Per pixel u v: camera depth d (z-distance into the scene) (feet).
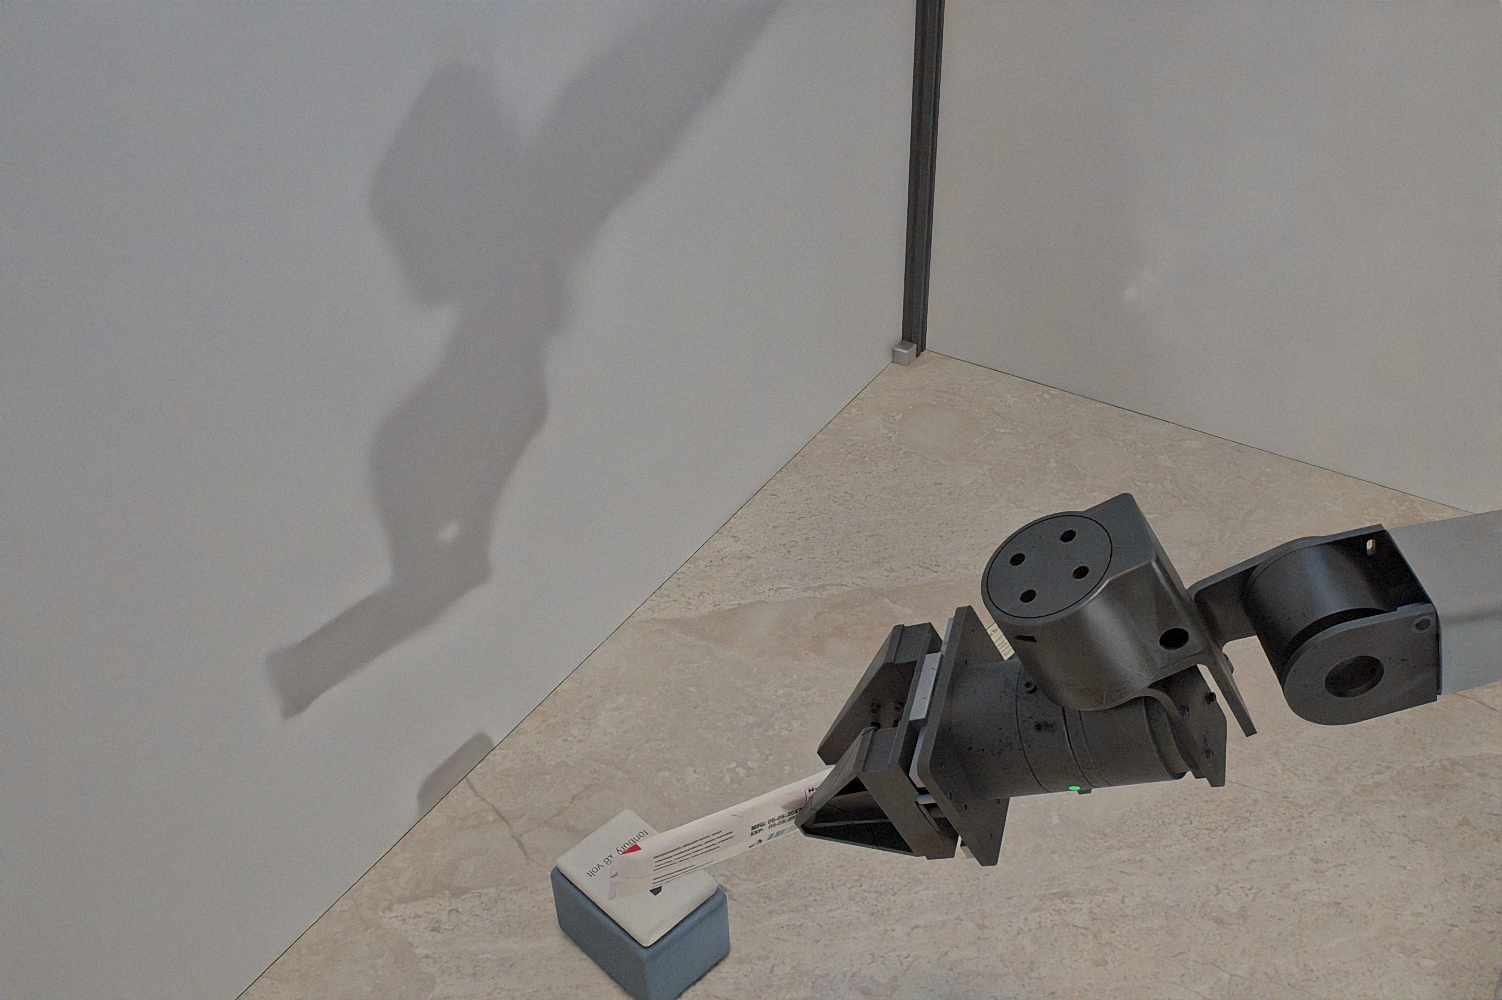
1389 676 1.910
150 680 2.511
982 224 4.568
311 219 2.493
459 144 2.751
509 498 3.257
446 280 2.842
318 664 2.878
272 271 2.456
